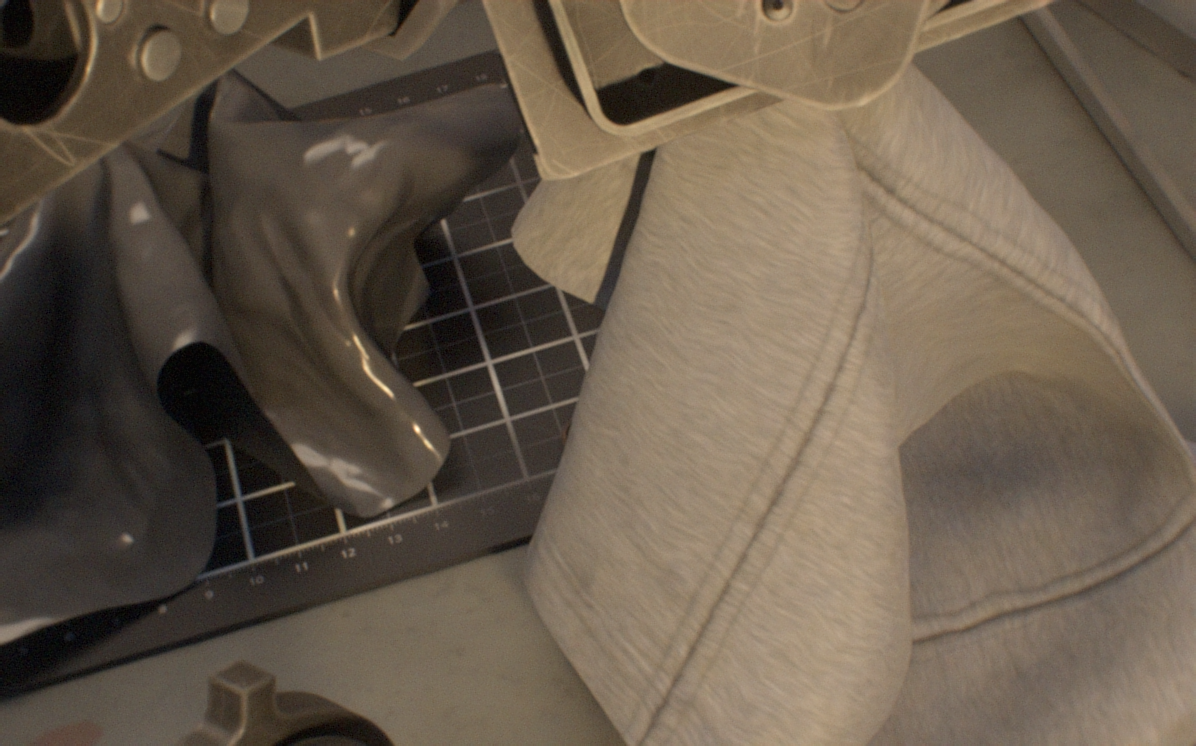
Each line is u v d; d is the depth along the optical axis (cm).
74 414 81.3
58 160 32.5
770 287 62.7
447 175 79.5
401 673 75.1
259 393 80.6
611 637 68.7
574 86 52.9
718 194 62.3
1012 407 76.2
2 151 31.8
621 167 64.3
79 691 76.8
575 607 69.5
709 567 66.0
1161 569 69.0
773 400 63.8
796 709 66.0
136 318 74.7
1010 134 86.7
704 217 62.7
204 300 74.4
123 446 79.9
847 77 42.7
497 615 76.0
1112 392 70.0
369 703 74.5
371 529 78.9
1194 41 85.9
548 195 65.8
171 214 81.1
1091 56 88.8
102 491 81.2
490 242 87.1
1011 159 85.9
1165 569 68.9
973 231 64.2
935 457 75.7
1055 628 69.6
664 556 66.6
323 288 77.6
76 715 76.1
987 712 68.6
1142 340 79.1
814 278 62.4
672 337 64.4
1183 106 86.2
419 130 78.7
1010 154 86.1
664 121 51.2
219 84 81.7
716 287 63.2
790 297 62.7
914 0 42.6
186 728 75.1
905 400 69.5
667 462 65.7
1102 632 68.6
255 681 46.3
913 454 75.9
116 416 79.9
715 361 64.0
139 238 75.9
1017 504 72.5
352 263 78.4
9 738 76.0
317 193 77.8
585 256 66.2
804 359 63.2
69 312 80.1
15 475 81.0
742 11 42.5
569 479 68.8
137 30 32.8
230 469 81.7
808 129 60.9
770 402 63.9
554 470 79.2
